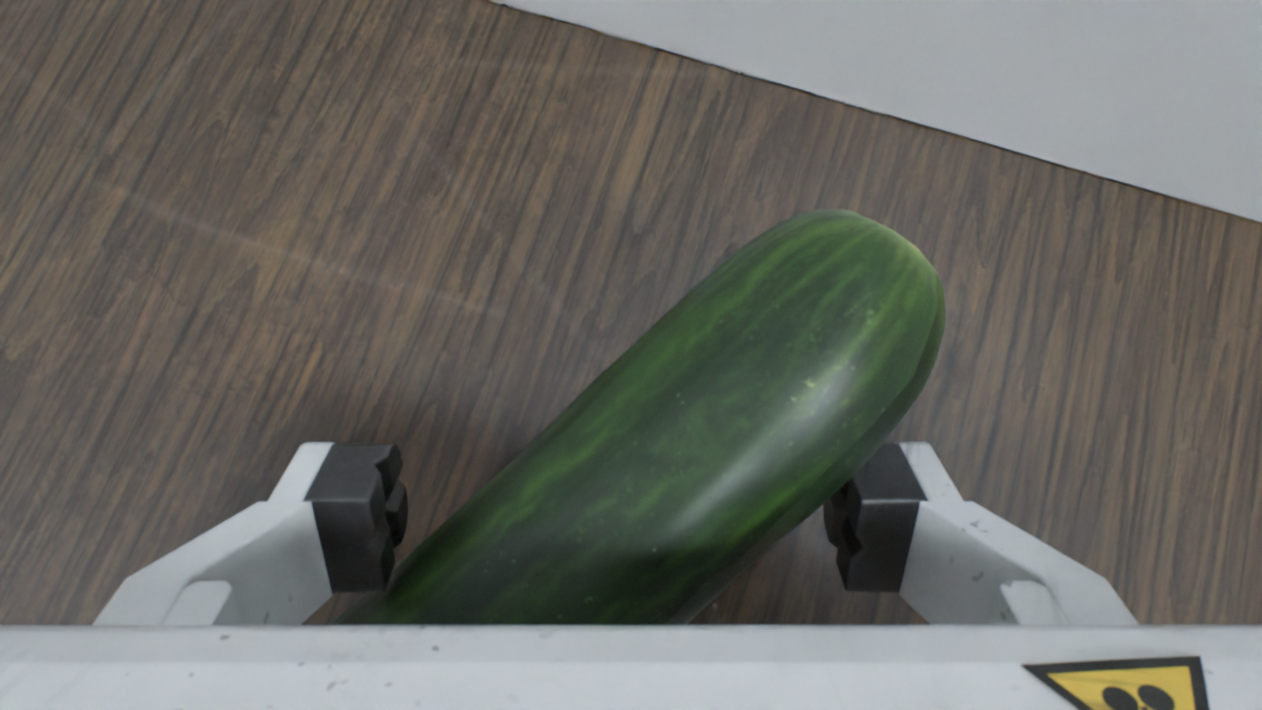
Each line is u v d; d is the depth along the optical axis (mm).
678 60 231
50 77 231
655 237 217
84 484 202
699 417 109
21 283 216
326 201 221
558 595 113
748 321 108
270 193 222
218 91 230
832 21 199
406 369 209
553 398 207
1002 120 212
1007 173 221
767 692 77
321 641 83
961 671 79
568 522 114
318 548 120
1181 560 195
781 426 105
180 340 211
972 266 215
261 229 219
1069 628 85
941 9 185
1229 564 195
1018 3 176
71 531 199
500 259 216
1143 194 220
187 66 232
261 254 217
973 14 183
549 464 119
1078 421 204
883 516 118
